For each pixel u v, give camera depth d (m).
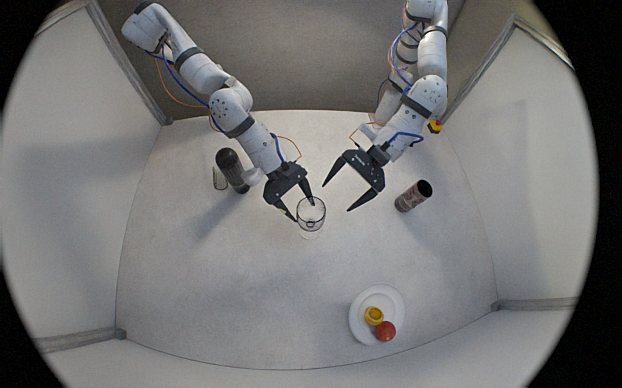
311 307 0.545
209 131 0.878
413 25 0.336
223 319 0.515
